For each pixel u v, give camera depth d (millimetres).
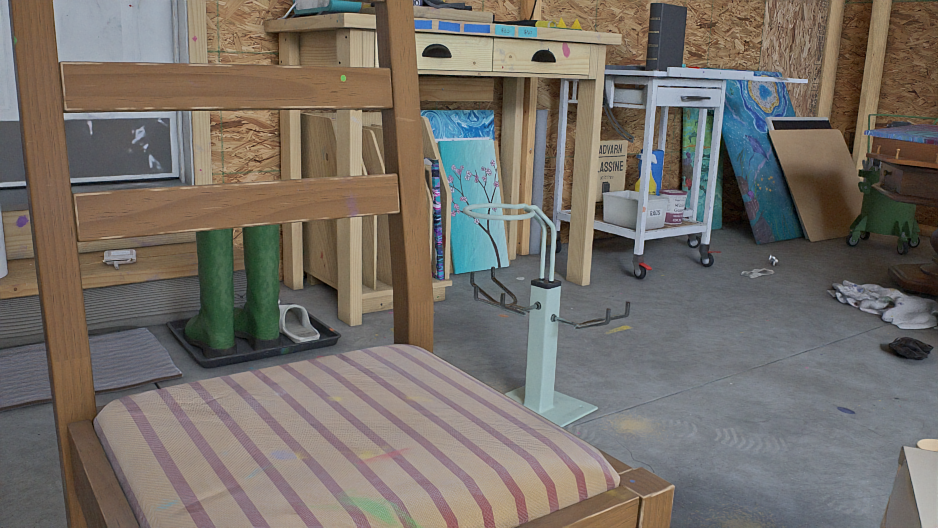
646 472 640
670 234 3025
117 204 697
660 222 3053
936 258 2916
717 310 2596
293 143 2546
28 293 2025
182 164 2554
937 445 806
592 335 2309
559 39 2481
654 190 3286
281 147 2608
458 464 583
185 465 567
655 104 2813
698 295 2768
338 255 2328
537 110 3157
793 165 3890
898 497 712
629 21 3450
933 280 2830
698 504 1406
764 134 3903
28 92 648
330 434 618
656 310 2575
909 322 2500
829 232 3861
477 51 2352
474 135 3065
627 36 3463
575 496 592
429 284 889
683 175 3806
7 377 1836
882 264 3341
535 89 3118
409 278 874
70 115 2355
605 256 3313
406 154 863
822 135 4128
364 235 2463
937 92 4004
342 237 2291
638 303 2647
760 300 2730
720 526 1337
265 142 2619
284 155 2593
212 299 1954
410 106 862
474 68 2360
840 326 2464
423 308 887
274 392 693
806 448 1631
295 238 2626
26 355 1978
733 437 1676
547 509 576
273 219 783
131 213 705
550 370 1758
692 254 3406
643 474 636
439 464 581
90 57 2348
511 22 2556
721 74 2897
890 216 3556
